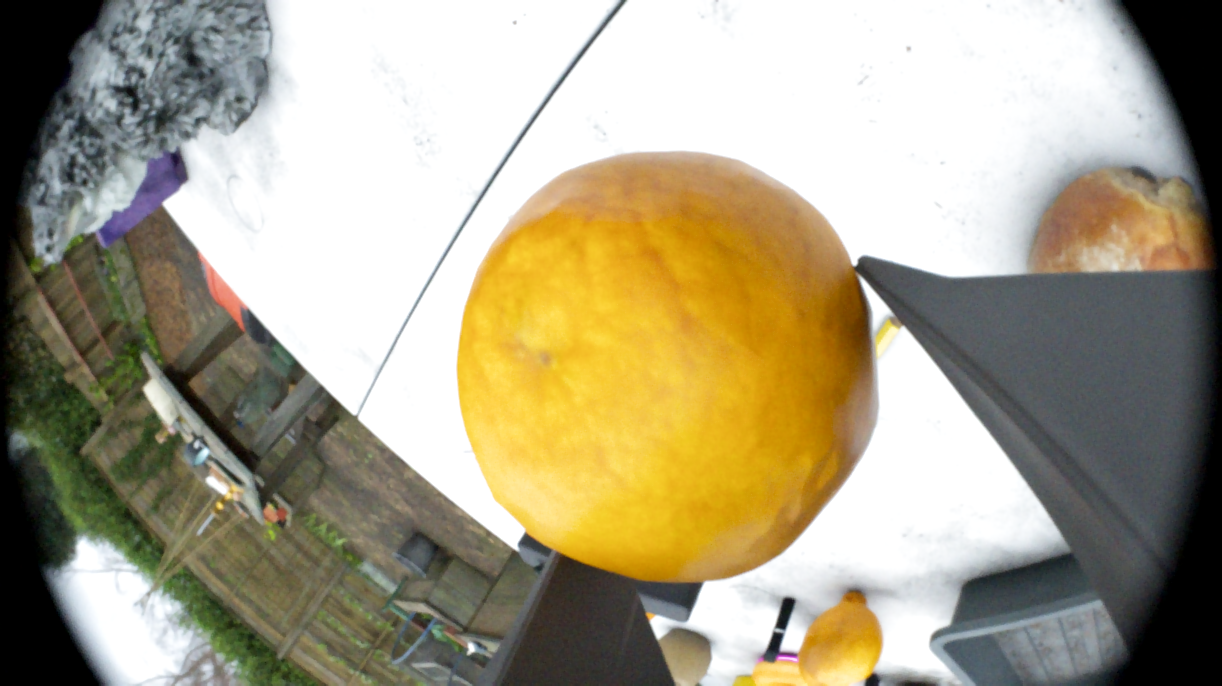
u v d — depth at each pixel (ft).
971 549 0.993
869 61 0.542
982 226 0.598
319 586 19.283
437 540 11.534
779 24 0.563
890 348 0.792
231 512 17.551
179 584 16.775
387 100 0.893
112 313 12.919
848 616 1.158
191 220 1.649
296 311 1.629
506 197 0.934
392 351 1.483
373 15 0.774
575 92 0.746
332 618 18.550
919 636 1.333
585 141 0.796
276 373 6.585
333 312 1.500
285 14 0.835
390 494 10.903
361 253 1.238
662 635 2.128
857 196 0.666
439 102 0.853
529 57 0.733
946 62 0.493
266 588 17.819
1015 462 0.167
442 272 1.146
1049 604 0.769
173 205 1.665
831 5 0.517
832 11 0.522
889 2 0.481
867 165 0.632
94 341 12.531
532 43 0.715
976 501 0.901
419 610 11.632
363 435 9.239
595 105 0.748
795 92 0.614
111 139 0.683
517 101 0.794
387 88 0.874
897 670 1.556
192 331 11.627
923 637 1.329
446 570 11.394
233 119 0.922
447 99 0.842
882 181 0.635
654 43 0.648
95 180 0.684
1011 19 0.412
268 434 5.072
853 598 1.248
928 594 1.170
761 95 0.637
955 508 0.939
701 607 1.744
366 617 19.456
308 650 17.667
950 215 0.614
